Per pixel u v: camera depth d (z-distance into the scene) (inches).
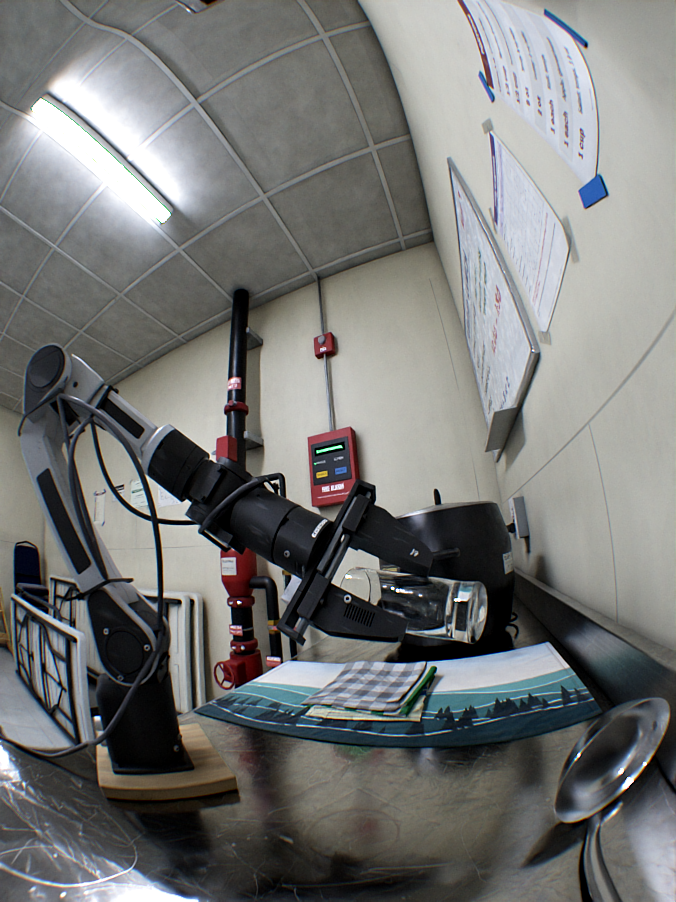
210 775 8.40
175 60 26.00
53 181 36.66
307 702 16.81
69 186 40.12
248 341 81.68
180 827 5.31
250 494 12.16
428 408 63.08
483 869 2.71
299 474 70.75
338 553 11.14
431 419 62.36
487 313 33.87
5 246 42.39
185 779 7.79
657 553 8.05
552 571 24.31
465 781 7.72
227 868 3.74
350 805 7.59
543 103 7.28
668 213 3.85
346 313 75.94
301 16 23.29
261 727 13.88
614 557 12.18
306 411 73.75
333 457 65.17
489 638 22.87
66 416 12.54
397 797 7.72
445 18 8.33
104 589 9.39
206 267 72.06
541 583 25.62
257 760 10.73
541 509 26.78
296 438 73.13
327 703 15.88
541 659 16.35
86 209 47.23
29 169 29.38
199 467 12.76
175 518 82.60
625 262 7.49
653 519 8.47
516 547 42.59
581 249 10.45
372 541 11.03
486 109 13.17
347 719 14.51
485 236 24.91
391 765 9.88
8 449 106.56
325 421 71.28
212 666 68.08
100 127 31.99
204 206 56.48
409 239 70.86
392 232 68.82
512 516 35.33
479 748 9.60
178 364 97.14
